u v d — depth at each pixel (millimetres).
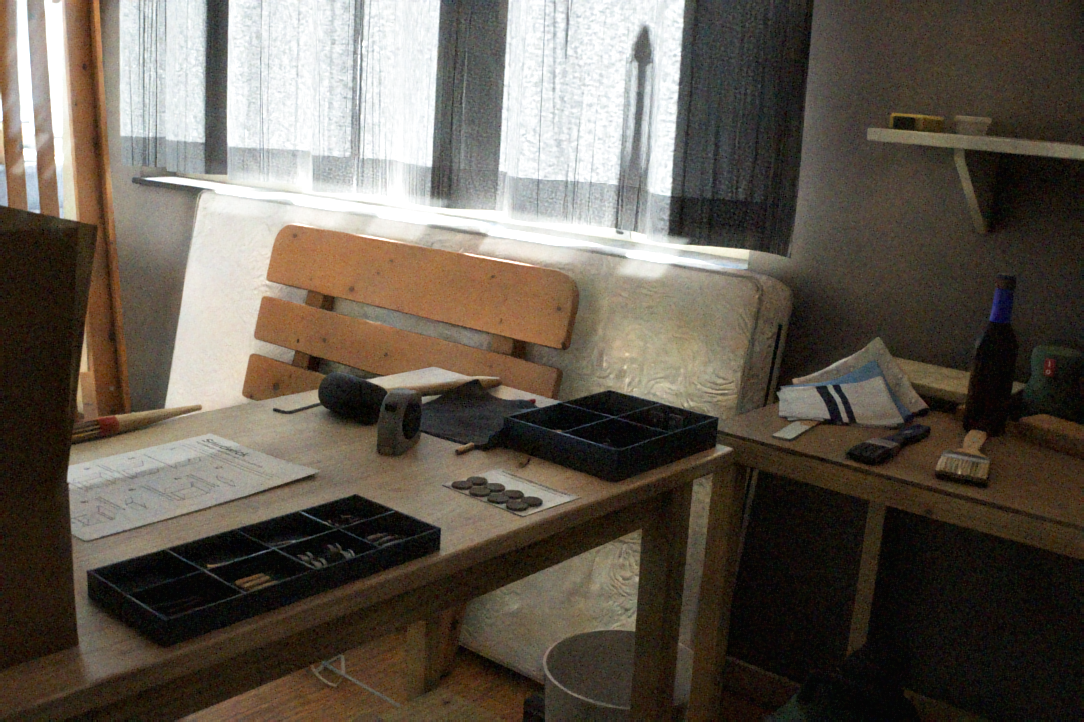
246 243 2912
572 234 2577
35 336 767
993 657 1962
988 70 1825
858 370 1740
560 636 2218
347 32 2665
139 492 1194
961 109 1865
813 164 2060
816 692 1675
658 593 1494
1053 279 1807
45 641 839
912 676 2071
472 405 1603
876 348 1735
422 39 2483
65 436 815
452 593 1179
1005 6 1790
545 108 2276
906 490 1356
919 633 2051
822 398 1662
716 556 1568
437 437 1453
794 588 2214
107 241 3459
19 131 3295
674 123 2059
